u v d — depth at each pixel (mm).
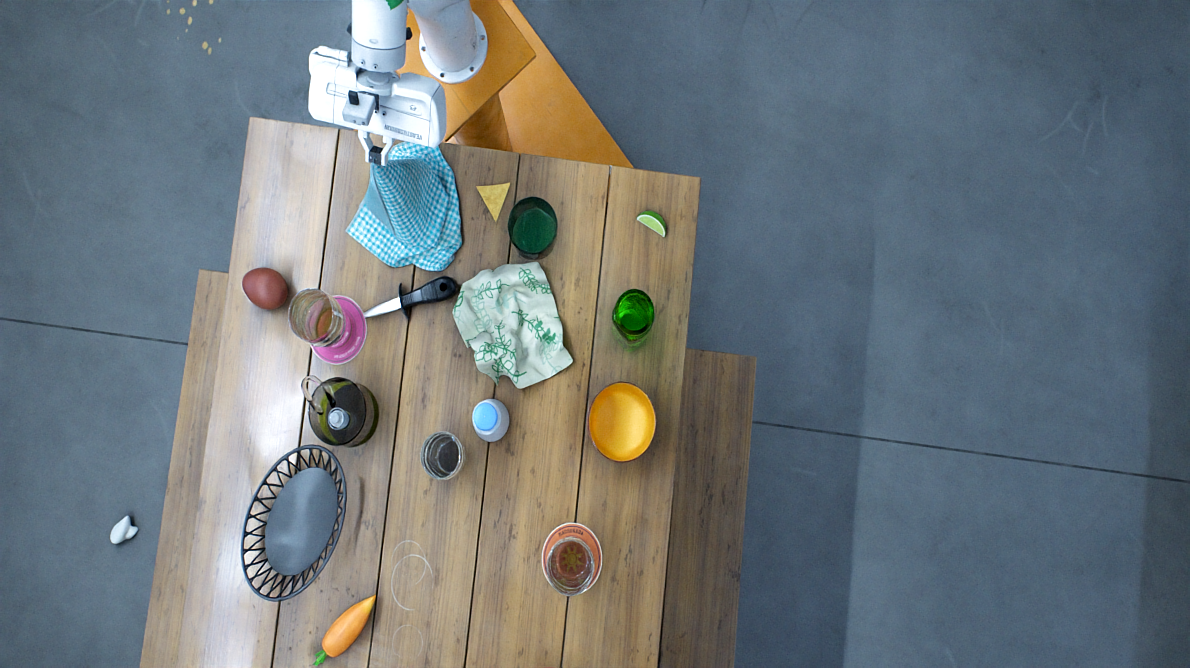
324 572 1668
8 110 2512
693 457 1986
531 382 1678
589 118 2502
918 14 2543
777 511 2423
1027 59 2532
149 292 2469
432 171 1701
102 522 2416
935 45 2535
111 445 2433
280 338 1705
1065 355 2461
